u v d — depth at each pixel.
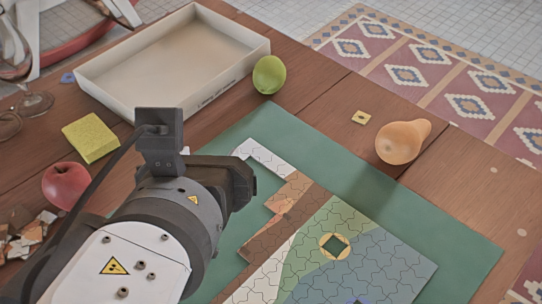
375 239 0.617
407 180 0.688
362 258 0.599
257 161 0.710
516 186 0.680
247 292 0.571
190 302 0.566
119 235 0.277
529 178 0.689
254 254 0.604
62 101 0.804
